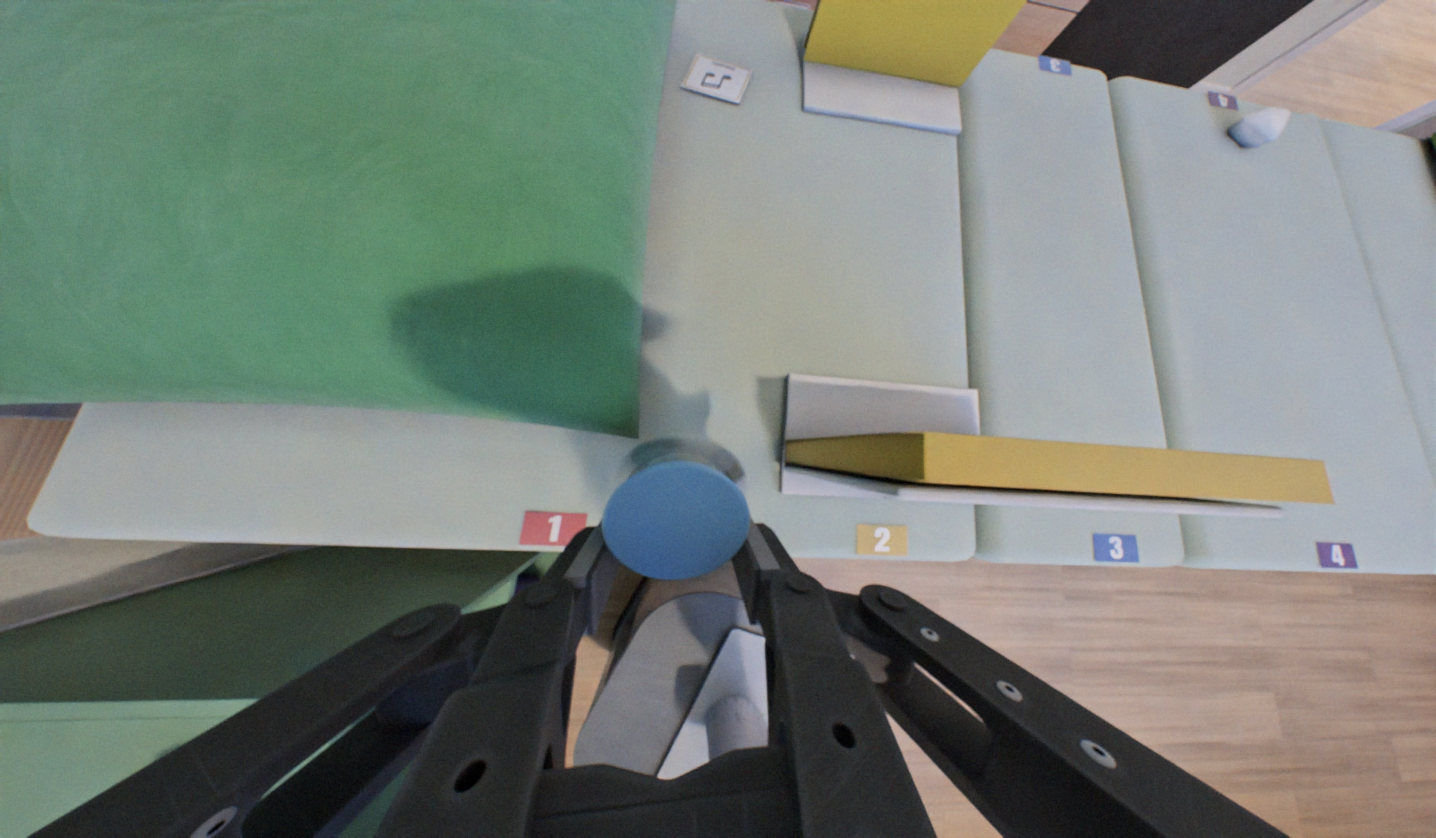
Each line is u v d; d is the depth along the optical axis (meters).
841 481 0.155
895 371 0.277
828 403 0.259
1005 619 0.859
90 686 0.226
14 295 0.122
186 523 0.201
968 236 0.324
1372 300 0.367
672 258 0.272
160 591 0.352
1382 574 1.026
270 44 0.125
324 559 0.462
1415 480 0.323
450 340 0.142
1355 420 0.328
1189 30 1.034
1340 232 0.379
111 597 0.315
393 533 0.213
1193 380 0.313
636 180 0.194
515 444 0.231
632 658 0.481
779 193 0.297
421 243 0.133
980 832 0.761
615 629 0.726
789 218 0.293
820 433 0.253
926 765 0.773
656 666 0.483
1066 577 0.900
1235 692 0.897
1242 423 0.311
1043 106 0.359
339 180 0.126
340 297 0.130
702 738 0.465
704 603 0.506
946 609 0.846
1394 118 1.388
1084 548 0.268
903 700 0.052
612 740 0.460
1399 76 1.561
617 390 0.175
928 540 0.254
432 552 0.514
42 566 0.296
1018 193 0.331
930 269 0.301
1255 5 0.971
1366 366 0.344
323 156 0.126
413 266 0.133
